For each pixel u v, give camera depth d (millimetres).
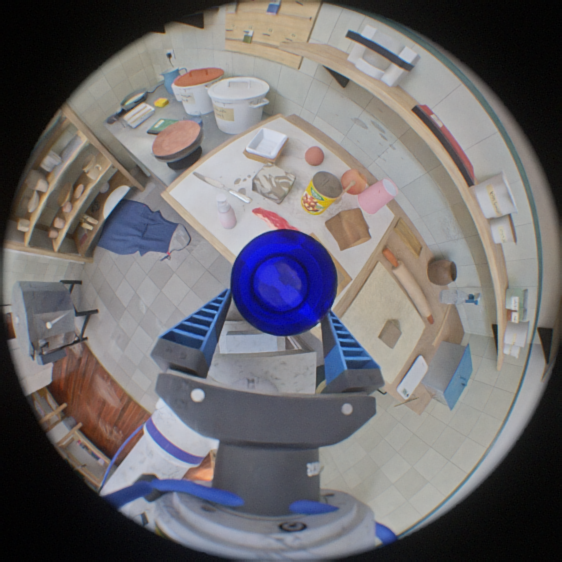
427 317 525
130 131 402
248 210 400
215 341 106
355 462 620
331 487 529
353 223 420
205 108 450
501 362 290
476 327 560
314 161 397
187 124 372
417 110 149
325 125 473
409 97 175
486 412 241
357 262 451
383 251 484
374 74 143
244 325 1109
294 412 60
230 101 333
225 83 317
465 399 406
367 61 119
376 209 436
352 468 590
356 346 111
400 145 352
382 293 493
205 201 380
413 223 572
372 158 478
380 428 728
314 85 323
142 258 1105
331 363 107
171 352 72
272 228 402
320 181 330
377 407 888
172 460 153
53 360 371
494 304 383
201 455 201
